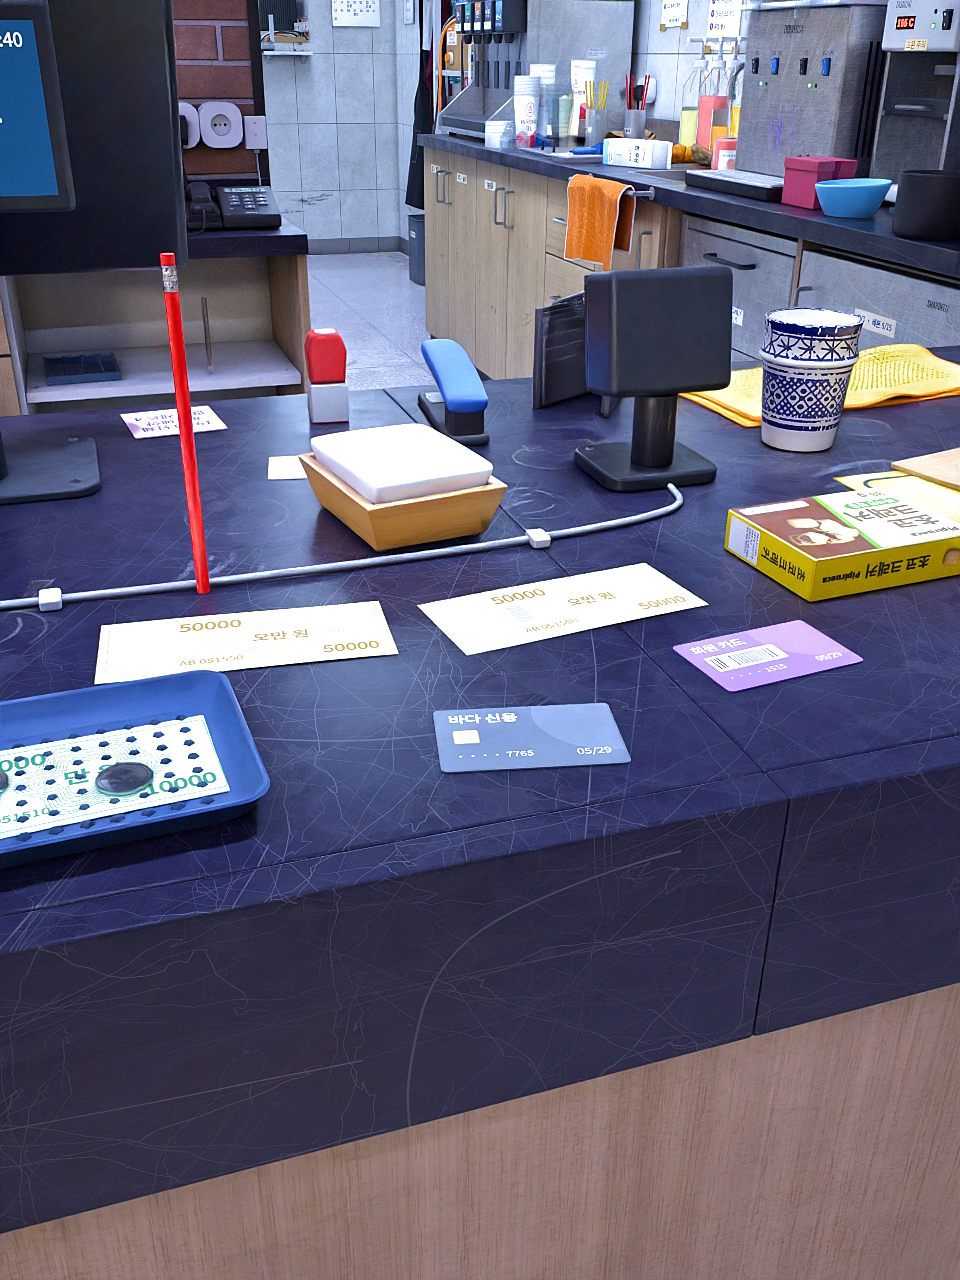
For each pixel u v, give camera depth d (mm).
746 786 503
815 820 506
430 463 796
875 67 2505
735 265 2649
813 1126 641
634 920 498
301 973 452
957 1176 713
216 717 538
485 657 609
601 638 630
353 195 7638
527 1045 511
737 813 489
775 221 2416
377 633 632
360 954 458
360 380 4738
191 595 676
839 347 889
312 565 717
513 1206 588
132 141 804
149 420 993
